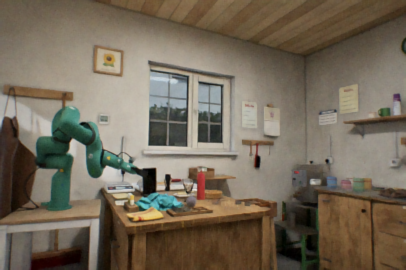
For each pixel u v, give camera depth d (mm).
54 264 1905
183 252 1174
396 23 2424
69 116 1225
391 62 2448
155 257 1113
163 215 1236
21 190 1877
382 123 2496
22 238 1889
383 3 2209
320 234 2421
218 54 2779
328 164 3010
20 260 1876
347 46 2862
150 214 1202
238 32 2767
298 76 3328
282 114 3158
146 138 2455
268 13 2388
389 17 2430
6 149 1757
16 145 1790
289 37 2869
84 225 1240
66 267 2006
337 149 2915
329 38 2881
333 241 2279
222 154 2668
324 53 3130
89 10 2199
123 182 2090
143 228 1073
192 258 1192
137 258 1060
